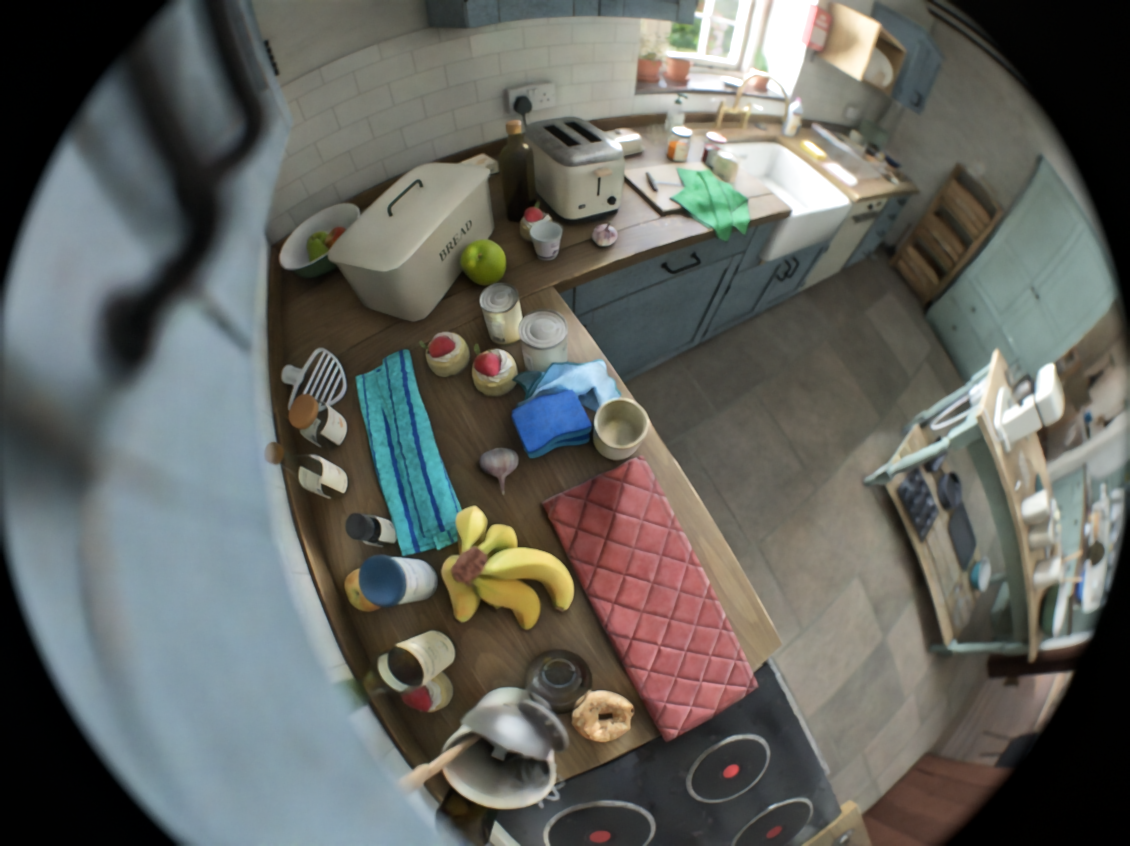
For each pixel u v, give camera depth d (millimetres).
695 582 505
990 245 1053
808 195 1228
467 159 929
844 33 564
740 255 1086
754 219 861
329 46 403
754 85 1079
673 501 573
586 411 633
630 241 795
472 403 641
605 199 771
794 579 1327
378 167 804
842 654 1151
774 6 681
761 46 957
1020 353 1039
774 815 306
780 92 1102
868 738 897
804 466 1526
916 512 1217
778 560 1366
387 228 576
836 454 1542
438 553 544
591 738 405
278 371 639
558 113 916
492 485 586
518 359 673
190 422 53
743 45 992
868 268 2109
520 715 254
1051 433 1399
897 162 1275
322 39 373
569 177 685
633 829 335
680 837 319
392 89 611
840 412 1630
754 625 488
